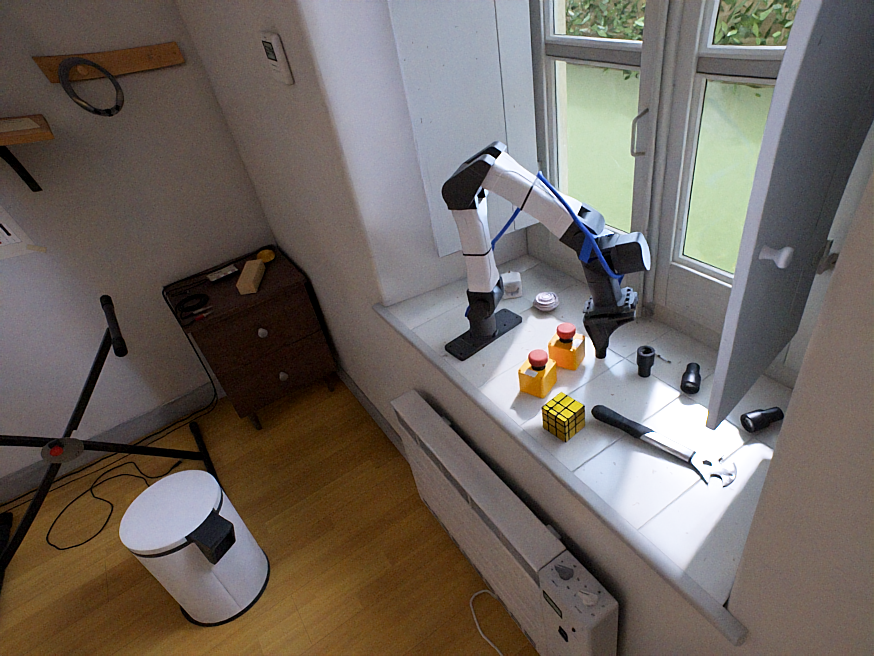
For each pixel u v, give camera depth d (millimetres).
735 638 724
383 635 1609
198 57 1943
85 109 1813
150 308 2227
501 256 1532
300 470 2149
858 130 693
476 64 1105
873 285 400
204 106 2015
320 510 1986
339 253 1587
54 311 2053
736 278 638
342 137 1187
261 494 2085
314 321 2205
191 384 2473
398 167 1273
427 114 1117
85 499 2206
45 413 2200
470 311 1208
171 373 2399
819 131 600
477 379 1176
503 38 1101
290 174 1637
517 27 1101
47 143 1839
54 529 2117
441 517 1555
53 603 1882
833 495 514
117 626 1773
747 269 622
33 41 1743
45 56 1752
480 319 1212
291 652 1613
